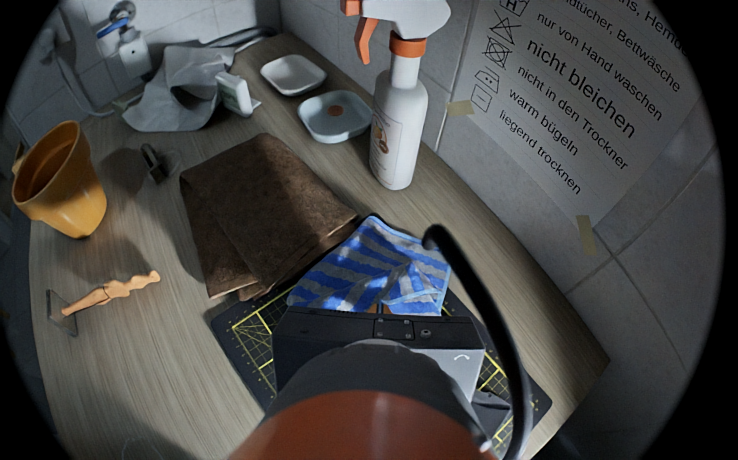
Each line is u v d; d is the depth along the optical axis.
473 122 0.354
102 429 0.230
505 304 0.331
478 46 0.284
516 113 0.290
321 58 0.566
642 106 0.165
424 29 0.250
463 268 0.113
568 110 0.234
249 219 0.343
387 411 0.091
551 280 0.345
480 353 0.181
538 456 0.543
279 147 0.399
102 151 0.448
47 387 0.238
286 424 0.089
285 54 0.577
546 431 0.252
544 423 0.257
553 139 0.265
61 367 0.258
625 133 0.191
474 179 0.402
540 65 0.235
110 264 0.341
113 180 0.413
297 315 0.217
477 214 0.391
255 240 0.329
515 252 0.364
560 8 0.183
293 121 0.470
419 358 0.139
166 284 0.333
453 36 0.306
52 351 0.267
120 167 0.427
